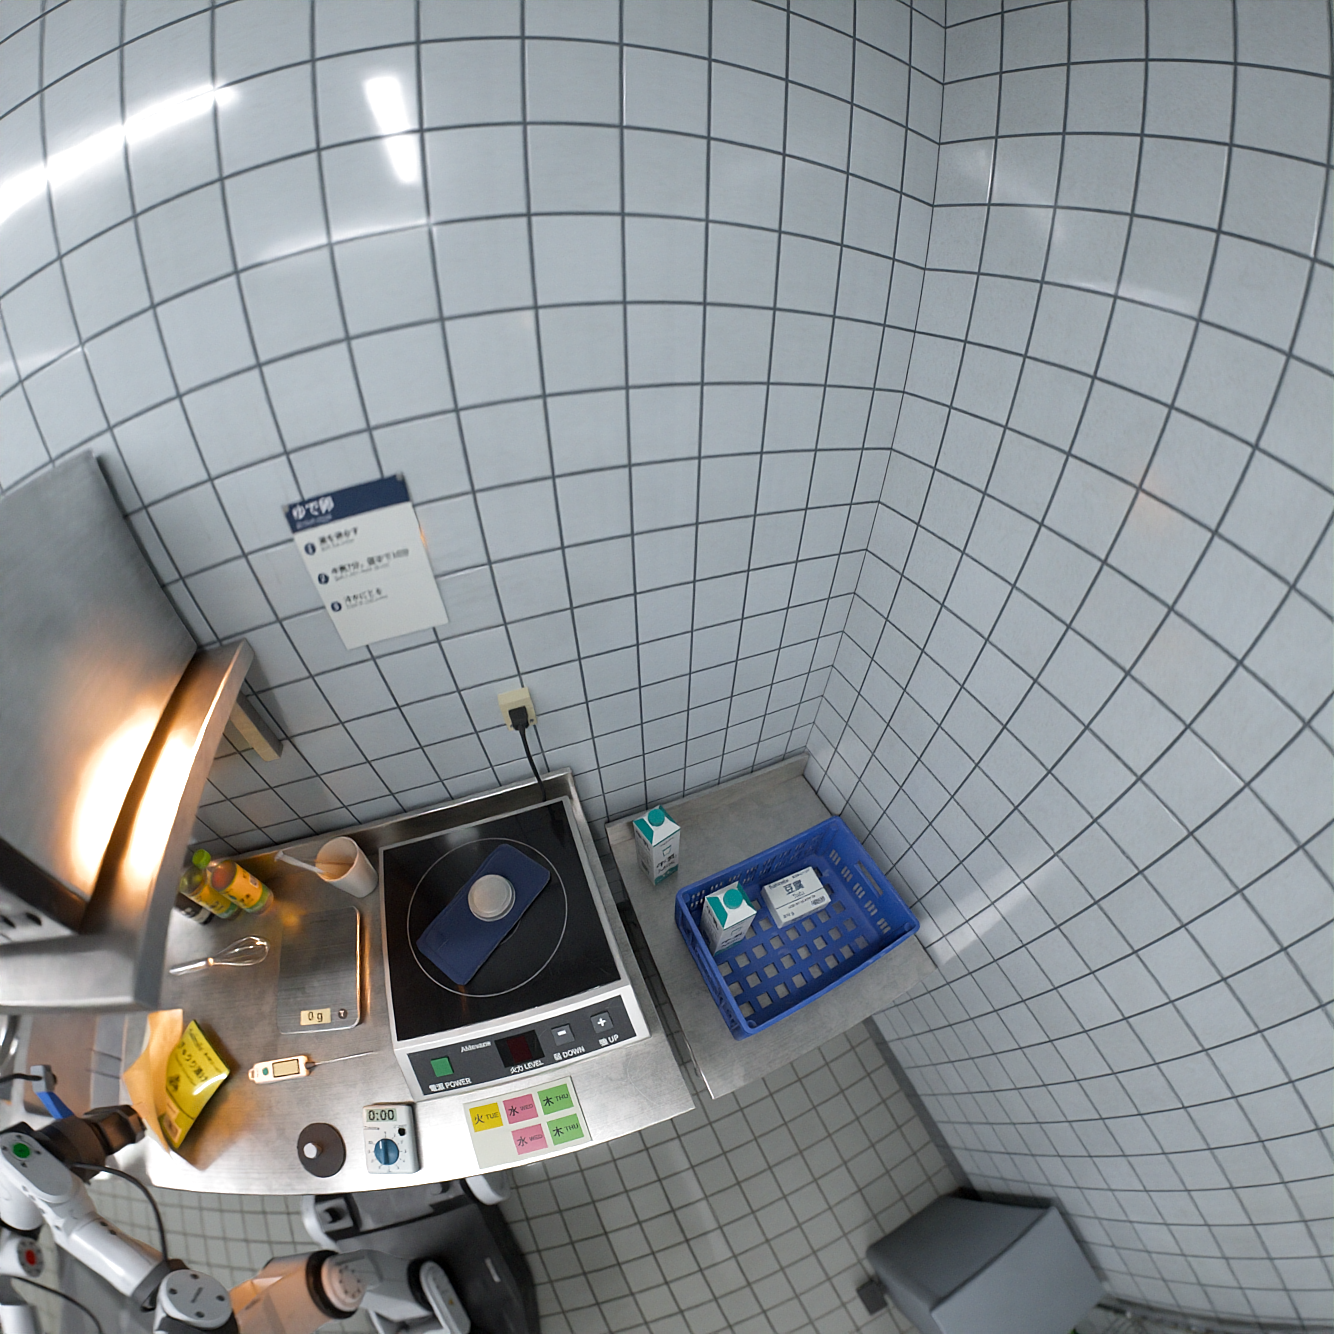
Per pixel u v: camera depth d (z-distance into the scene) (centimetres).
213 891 57.5
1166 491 31.4
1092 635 44.4
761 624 82.6
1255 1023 21.6
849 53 24.9
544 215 32.6
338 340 32.9
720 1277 64.2
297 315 29.4
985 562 57.5
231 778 57.1
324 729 60.0
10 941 12.8
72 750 20.9
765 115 30.1
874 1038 112.9
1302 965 17.9
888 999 78.2
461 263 33.1
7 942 12.6
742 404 54.3
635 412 50.3
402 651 58.1
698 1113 101.2
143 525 32.5
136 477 29.4
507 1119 46.5
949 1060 80.5
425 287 33.2
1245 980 24.5
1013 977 62.7
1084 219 25.9
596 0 17.5
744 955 87.6
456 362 39.3
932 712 74.8
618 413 49.7
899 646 79.1
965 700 67.1
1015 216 32.5
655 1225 76.3
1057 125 21.1
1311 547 18.3
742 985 81.9
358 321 32.6
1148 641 37.5
